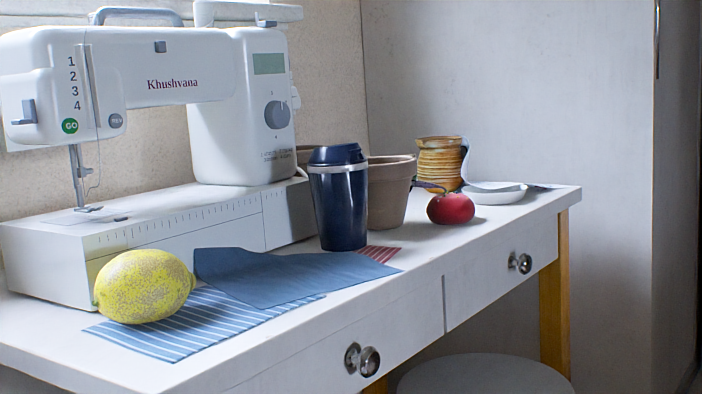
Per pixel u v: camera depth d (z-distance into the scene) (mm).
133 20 1100
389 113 1594
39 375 629
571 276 1400
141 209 835
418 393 1151
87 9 1000
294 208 960
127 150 1118
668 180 1601
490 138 1452
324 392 722
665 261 1621
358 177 880
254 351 605
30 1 933
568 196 1205
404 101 1564
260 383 645
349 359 748
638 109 1264
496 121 1437
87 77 738
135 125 1127
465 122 1481
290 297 722
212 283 793
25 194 987
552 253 1219
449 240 927
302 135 1456
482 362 1255
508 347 1517
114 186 1102
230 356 586
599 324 1383
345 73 1561
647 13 1225
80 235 707
